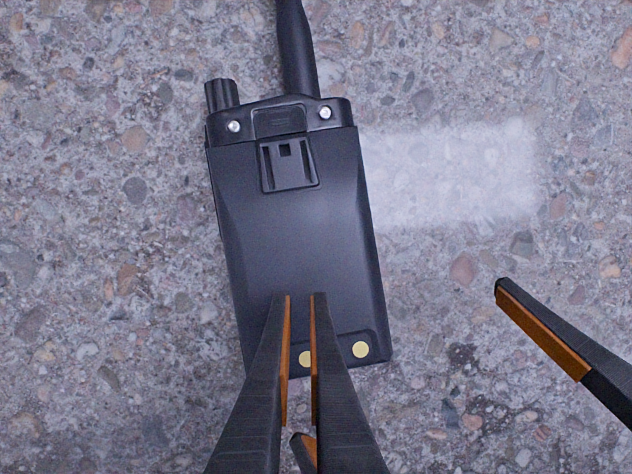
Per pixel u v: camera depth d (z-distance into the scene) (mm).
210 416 183
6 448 179
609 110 190
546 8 187
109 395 181
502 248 189
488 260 188
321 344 93
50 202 177
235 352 183
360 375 187
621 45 189
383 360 149
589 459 194
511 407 191
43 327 178
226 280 182
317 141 149
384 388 187
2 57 174
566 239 190
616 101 190
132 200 179
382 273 186
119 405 181
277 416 77
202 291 182
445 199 187
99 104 177
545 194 189
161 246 180
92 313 179
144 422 182
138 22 177
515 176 188
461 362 189
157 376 182
